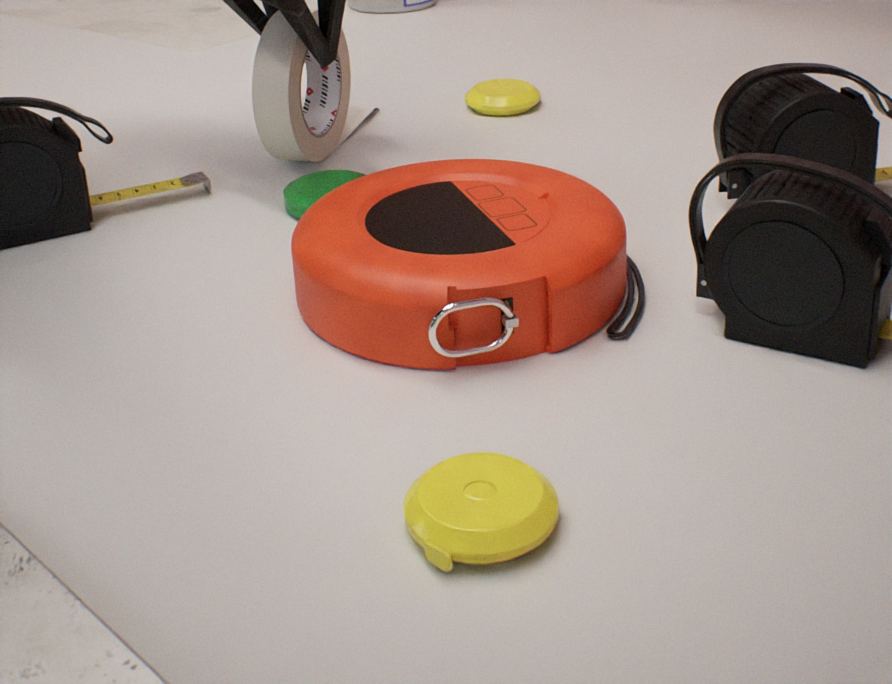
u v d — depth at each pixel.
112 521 0.390
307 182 0.631
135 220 0.627
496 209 0.527
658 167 0.659
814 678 0.313
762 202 0.451
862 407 0.429
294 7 0.613
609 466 0.404
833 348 0.456
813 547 0.360
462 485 0.377
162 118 0.788
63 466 0.420
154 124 0.777
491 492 0.373
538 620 0.338
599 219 0.506
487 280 0.460
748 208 0.455
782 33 0.905
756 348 0.472
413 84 0.831
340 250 0.489
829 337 0.455
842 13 0.952
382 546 0.371
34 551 0.378
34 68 0.922
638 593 0.346
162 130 0.764
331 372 0.471
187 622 0.344
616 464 0.405
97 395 0.464
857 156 0.579
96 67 0.916
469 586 0.352
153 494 0.402
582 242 0.486
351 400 0.451
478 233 0.504
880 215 0.449
